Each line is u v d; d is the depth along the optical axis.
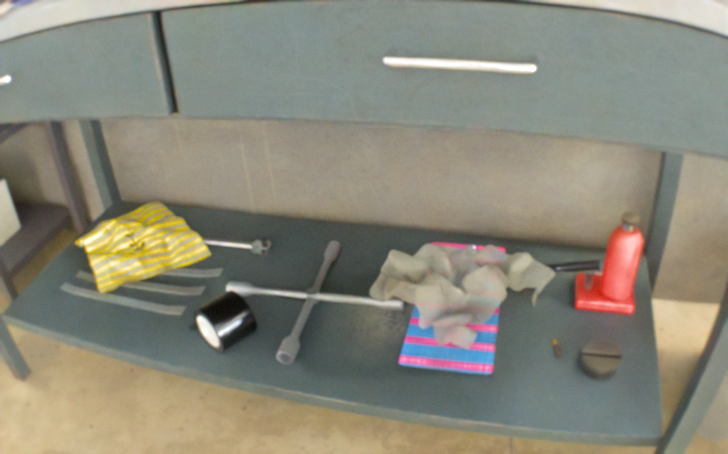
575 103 0.557
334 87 0.625
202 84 0.667
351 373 1.030
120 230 1.423
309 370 1.042
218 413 1.214
